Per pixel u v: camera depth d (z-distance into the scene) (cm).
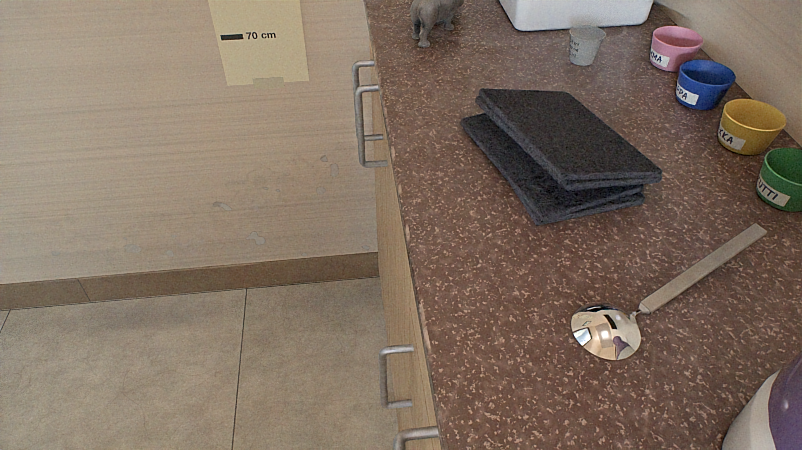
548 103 59.0
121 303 152.8
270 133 124.9
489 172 56.4
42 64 108.8
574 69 70.4
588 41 75.6
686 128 61.5
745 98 65.7
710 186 54.8
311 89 118.8
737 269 47.3
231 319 149.0
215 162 128.4
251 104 119.6
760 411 32.2
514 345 42.2
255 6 105.8
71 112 116.2
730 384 39.8
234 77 114.8
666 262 47.9
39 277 146.1
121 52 108.9
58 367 139.0
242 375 137.3
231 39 109.5
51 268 144.4
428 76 69.4
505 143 57.8
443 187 54.8
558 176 47.6
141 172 127.9
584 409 38.6
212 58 111.8
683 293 45.6
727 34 69.7
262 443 125.4
